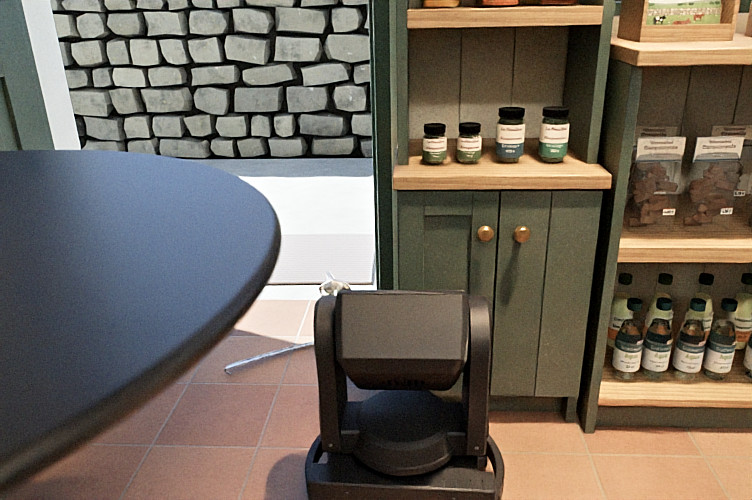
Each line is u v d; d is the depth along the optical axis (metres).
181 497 1.280
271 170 3.720
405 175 1.244
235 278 0.500
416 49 1.480
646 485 1.282
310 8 3.733
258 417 1.519
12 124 1.507
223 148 4.008
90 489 1.306
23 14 1.582
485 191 1.251
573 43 1.404
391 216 1.662
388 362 0.998
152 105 3.947
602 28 1.193
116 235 0.599
